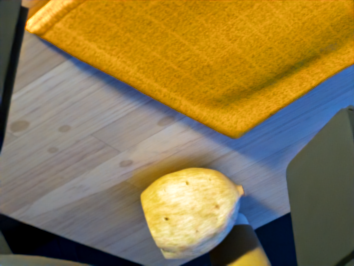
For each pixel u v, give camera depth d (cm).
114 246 69.0
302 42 47.6
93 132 50.9
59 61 43.0
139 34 41.5
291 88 52.2
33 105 45.7
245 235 69.4
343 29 48.2
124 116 50.5
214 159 60.6
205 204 57.1
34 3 38.2
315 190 17.5
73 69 44.2
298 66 50.2
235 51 46.0
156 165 58.1
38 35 38.3
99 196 59.2
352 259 15.7
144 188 60.7
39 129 48.2
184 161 59.1
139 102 49.7
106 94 47.6
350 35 49.2
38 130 48.3
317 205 17.3
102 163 54.9
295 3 44.2
